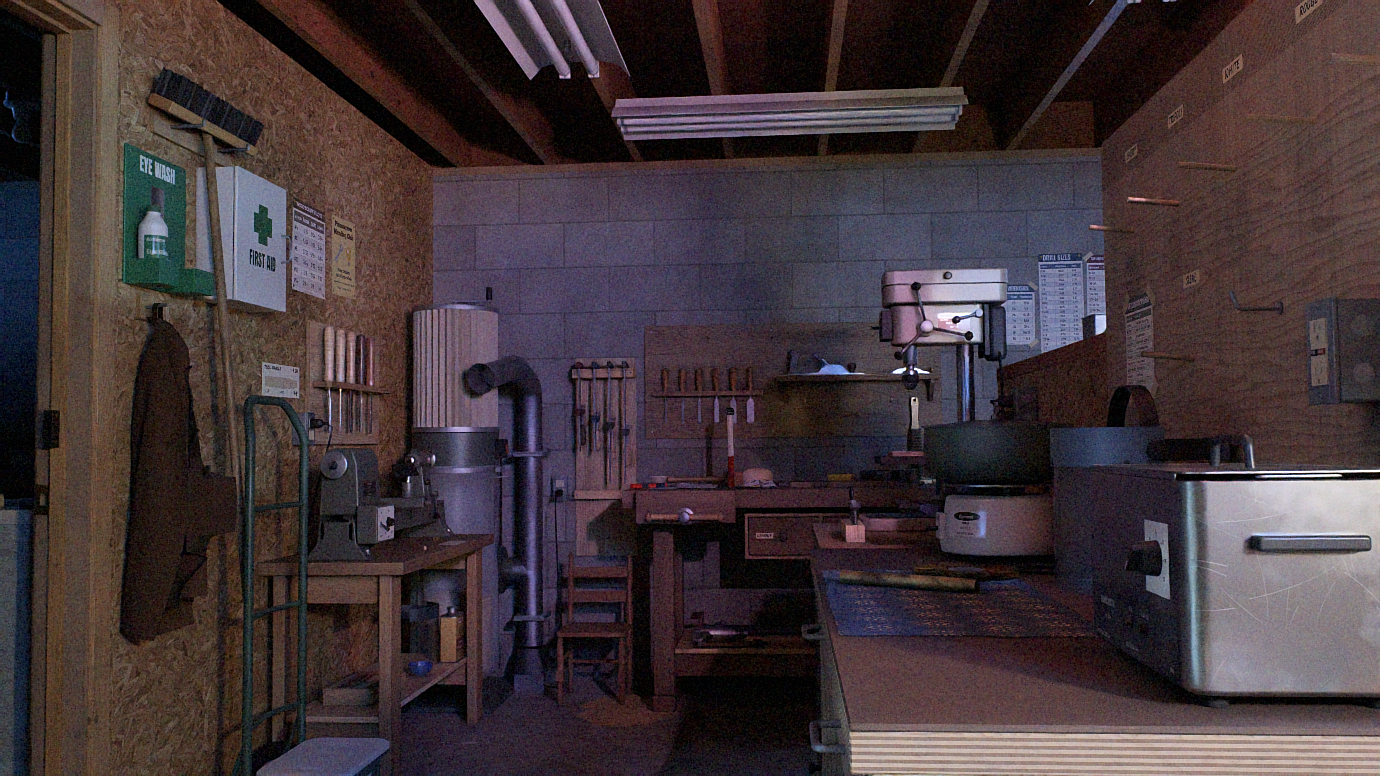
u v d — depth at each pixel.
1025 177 4.968
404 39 4.207
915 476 4.691
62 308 2.601
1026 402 2.836
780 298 5.032
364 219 4.328
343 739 3.224
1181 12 3.932
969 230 4.977
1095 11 3.525
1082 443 1.501
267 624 3.473
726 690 4.807
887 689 0.940
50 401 2.604
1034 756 0.816
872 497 4.350
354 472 3.466
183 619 2.830
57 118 2.624
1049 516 1.904
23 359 5.310
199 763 3.061
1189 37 3.858
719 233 5.068
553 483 5.021
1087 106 5.066
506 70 4.289
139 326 2.808
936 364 4.944
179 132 2.985
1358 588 0.839
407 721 4.329
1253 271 1.472
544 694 4.769
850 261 5.014
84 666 2.567
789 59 4.474
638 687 4.885
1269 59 1.414
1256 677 0.842
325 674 3.901
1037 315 4.936
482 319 4.613
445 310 4.564
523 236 5.141
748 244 5.055
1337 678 0.837
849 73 4.653
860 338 4.976
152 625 2.659
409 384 4.818
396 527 3.818
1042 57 4.247
